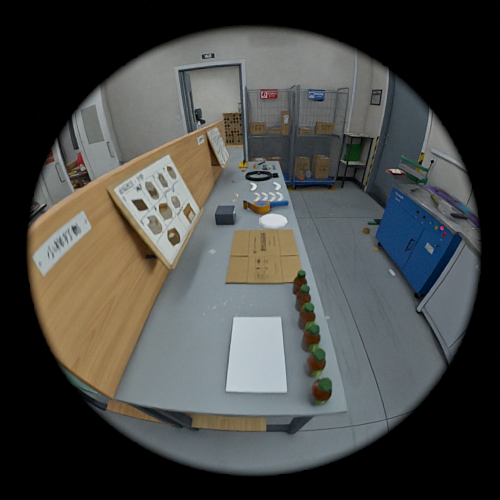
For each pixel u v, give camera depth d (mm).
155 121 3452
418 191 1668
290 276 817
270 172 1918
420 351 1255
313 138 3609
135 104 3244
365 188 3558
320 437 930
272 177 1862
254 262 893
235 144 7536
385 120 2785
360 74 2871
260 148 3757
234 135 7201
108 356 475
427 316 1389
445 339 1165
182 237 794
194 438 944
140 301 646
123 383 502
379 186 3256
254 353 569
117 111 3296
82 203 412
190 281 823
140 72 2894
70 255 381
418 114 2101
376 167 3252
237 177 1896
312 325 532
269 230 1105
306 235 2481
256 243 1010
